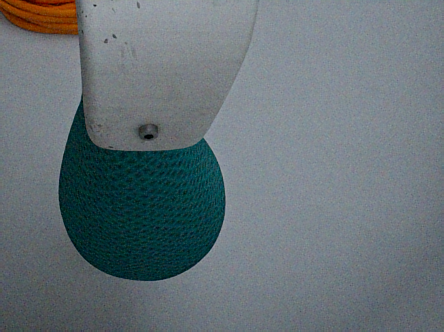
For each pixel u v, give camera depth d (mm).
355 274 793
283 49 891
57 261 794
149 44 249
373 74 880
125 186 517
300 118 858
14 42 890
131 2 244
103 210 561
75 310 775
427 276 793
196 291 784
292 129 853
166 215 567
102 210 562
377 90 873
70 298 780
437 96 871
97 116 270
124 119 273
